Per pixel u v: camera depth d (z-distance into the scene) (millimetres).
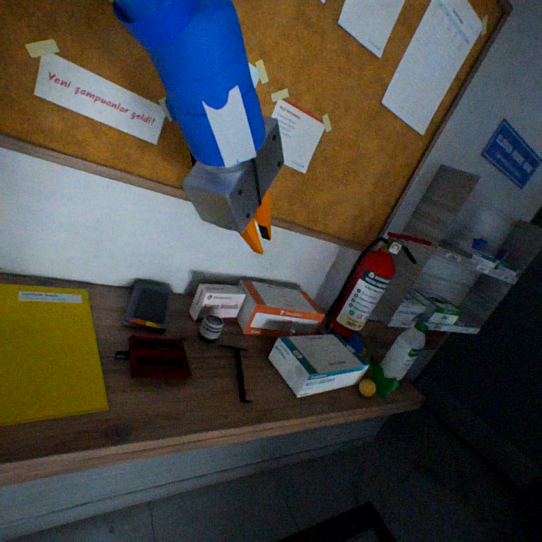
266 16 624
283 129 755
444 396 2666
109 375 536
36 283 660
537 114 1177
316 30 678
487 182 1249
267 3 614
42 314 582
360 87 791
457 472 2201
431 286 1446
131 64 568
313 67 714
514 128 1157
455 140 1050
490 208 1346
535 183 1415
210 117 250
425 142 982
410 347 855
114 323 652
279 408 635
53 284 679
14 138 542
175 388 571
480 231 1402
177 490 1328
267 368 732
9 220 609
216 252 852
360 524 1562
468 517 1891
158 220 739
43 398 448
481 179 1221
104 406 475
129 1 181
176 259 809
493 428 2429
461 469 2247
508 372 2378
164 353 603
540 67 1059
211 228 810
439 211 1058
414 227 1122
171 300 763
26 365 481
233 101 247
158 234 755
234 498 1419
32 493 980
